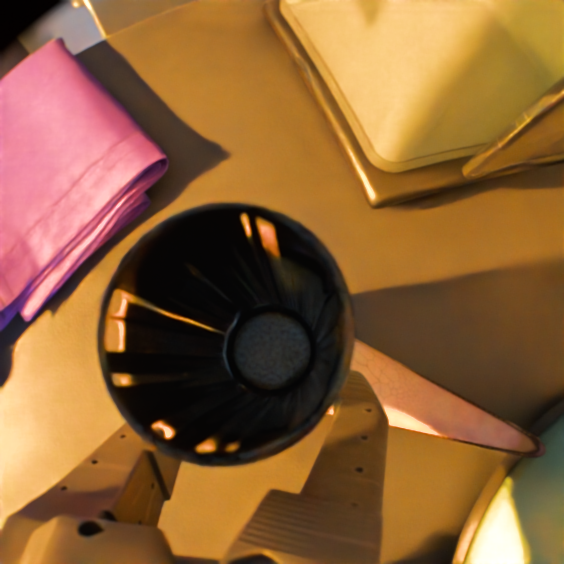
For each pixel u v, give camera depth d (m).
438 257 0.166
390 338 0.166
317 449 0.166
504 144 0.115
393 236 0.164
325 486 0.077
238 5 0.145
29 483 0.152
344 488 0.077
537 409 0.177
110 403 0.155
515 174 0.168
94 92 0.129
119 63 0.141
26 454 0.151
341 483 0.078
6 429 0.149
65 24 0.506
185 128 0.150
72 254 0.142
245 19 0.146
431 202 0.164
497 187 0.167
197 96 0.149
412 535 0.174
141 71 0.143
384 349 0.166
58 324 0.150
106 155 0.133
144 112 0.146
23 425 0.150
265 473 0.165
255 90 0.152
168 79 0.146
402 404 0.150
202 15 0.143
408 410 0.150
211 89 0.149
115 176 0.134
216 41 0.146
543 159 0.144
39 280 0.140
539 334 0.174
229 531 0.164
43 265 0.139
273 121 0.154
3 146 0.129
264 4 0.133
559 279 0.174
